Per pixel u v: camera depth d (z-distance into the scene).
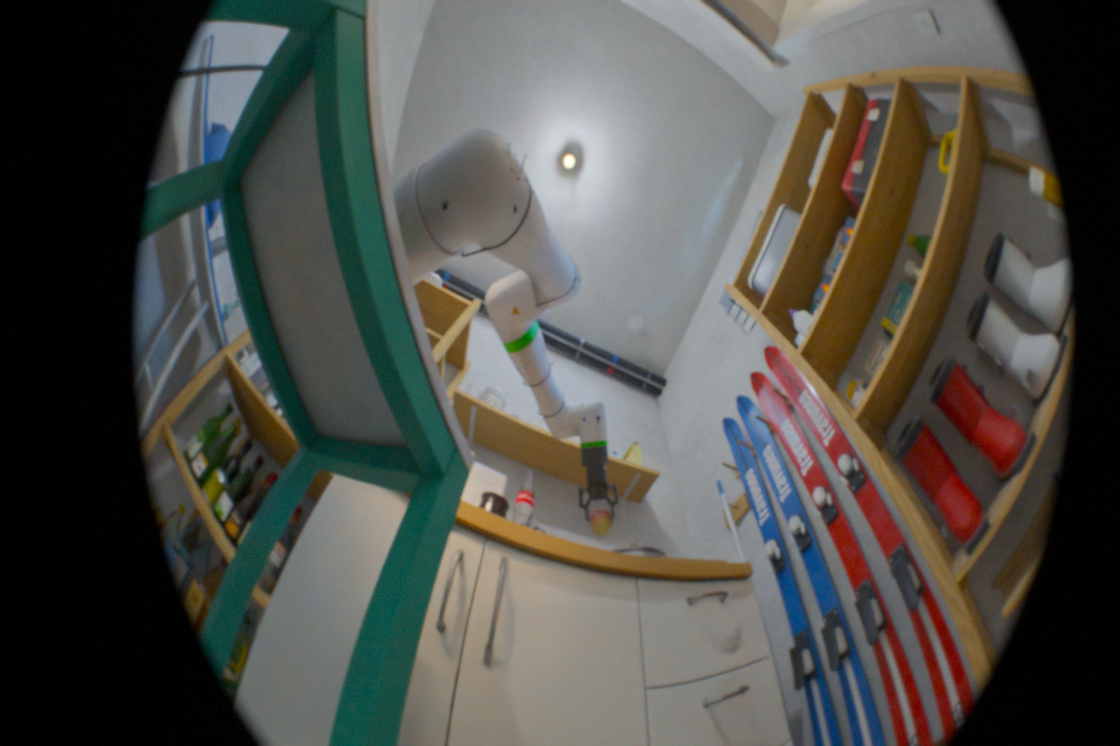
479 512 0.484
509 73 1.457
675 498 1.591
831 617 0.435
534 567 0.472
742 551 0.925
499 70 1.441
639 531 1.303
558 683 0.313
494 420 1.184
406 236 0.290
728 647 0.449
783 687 0.485
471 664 0.277
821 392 0.623
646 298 2.137
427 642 0.265
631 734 0.266
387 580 0.130
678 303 2.157
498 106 1.545
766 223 1.121
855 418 0.489
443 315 1.397
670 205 1.860
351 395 0.226
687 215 1.887
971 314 0.255
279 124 0.100
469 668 0.270
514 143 1.660
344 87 0.095
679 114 1.604
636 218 1.897
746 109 1.557
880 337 0.606
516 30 1.331
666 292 2.120
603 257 2.005
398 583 0.131
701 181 1.787
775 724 0.274
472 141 0.272
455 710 0.205
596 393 2.055
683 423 1.880
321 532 0.258
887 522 0.405
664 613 0.493
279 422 0.392
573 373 2.106
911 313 0.374
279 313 0.180
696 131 1.647
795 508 0.778
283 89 0.077
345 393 0.225
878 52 0.435
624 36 1.386
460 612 0.335
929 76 0.230
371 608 0.109
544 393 0.860
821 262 0.907
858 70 0.604
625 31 1.371
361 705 0.051
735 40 1.015
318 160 0.129
